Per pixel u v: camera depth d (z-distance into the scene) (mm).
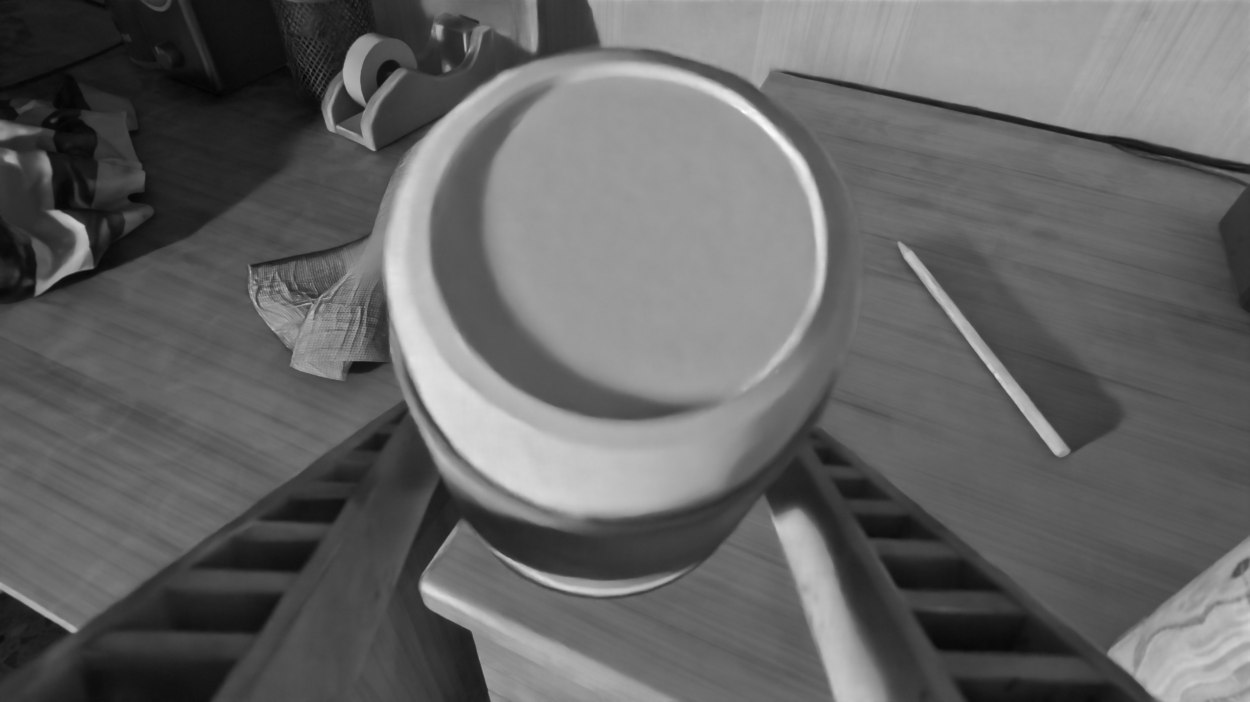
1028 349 404
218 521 335
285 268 464
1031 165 547
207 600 83
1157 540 319
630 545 77
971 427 362
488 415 57
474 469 72
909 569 95
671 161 65
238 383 395
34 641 989
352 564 95
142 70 662
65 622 302
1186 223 498
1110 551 315
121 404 382
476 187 64
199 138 579
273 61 652
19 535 327
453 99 614
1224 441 360
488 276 61
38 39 704
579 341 59
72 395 386
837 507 105
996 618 84
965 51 594
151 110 609
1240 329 421
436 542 401
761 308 61
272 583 84
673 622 287
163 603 82
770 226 64
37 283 441
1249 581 210
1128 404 376
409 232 62
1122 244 478
